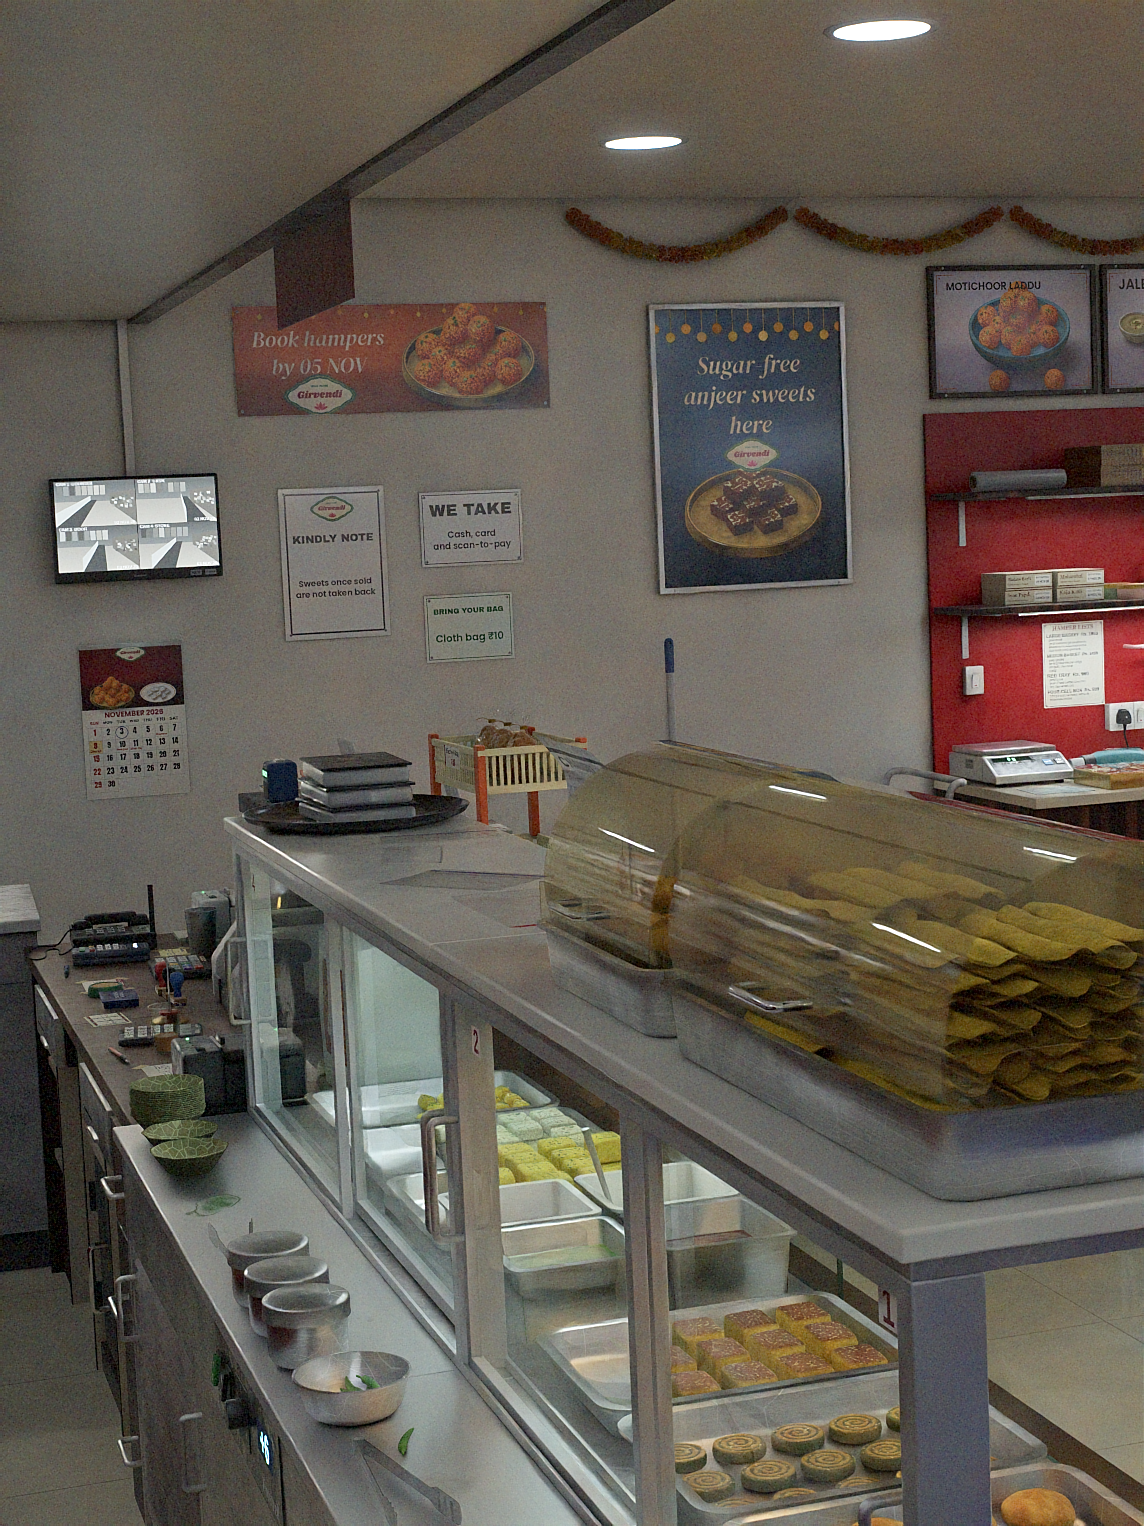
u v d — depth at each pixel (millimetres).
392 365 6757
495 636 6915
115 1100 4094
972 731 7393
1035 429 7373
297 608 6732
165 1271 3375
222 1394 2853
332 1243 3110
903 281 7217
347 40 2886
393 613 6823
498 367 6852
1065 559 7441
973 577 7350
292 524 6708
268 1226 3197
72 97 3182
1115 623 7514
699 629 7110
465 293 6809
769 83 5157
